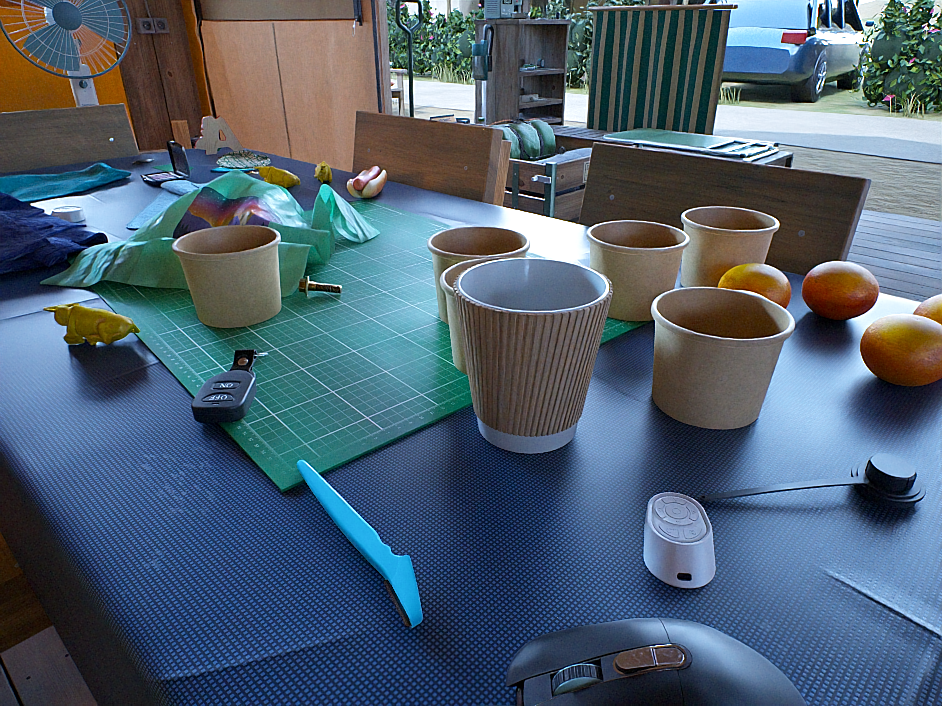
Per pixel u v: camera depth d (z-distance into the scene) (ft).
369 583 1.102
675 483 1.341
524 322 1.238
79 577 1.123
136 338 1.965
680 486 1.332
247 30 9.979
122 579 1.099
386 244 2.774
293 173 4.126
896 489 1.267
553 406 1.364
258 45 9.924
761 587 1.093
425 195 3.562
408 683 0.933
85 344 1.928
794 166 17.067
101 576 1.107
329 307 2.158
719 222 2.385
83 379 1.734
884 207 13.281
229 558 1.149
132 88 10.419
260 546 1.179
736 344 1.384
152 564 1.131
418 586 1.096
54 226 2.748
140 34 10.266
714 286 2.218
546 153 9.526
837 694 0.915
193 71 11.018
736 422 1.511
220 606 1.051
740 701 0.781
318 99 9.309
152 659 0.964
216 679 0.932
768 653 0.978
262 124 10.555
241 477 1.361
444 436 1.496
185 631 1.006
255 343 1.916
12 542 2.037
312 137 9.723
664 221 3.017
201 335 1.966
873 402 1.625
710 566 1.110
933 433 1.499
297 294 2.263
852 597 1.071
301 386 1.688
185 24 10.702
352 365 1.791
